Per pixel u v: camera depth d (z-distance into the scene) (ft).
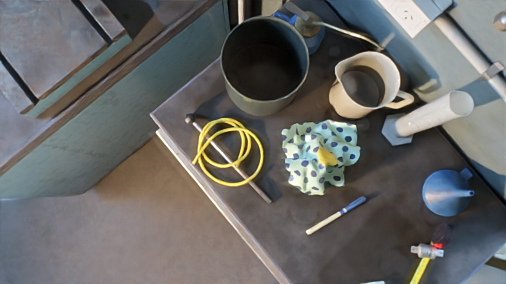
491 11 2.068
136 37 3.630
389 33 3.007
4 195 3.949
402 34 2.876
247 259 6.064
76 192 5.585
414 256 3.190
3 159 3.513
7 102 3.564
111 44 3.434
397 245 3.198
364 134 3.286
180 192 6.160
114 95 3.832
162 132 3.386
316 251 3.190
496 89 2.320
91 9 3.382
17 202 6.132
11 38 3.353
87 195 6.148
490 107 2.613
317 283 3.165
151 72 3.994
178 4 3.663
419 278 3.148
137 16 3.650
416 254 3.191
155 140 6.239
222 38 4.598
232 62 3.341
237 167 3.192
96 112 3.864
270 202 3.198
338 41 3.364
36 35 3.357
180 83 4.869
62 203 6.134
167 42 3.695
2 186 3.747
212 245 6.083
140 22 3.644
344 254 3.189
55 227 6.097
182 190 6.164
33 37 3.355
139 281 6.023
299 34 2.822
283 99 2.803
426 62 2.868
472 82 2.592
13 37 3.354
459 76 2.662
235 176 3.247
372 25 3.128
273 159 3.262
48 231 6.091
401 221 3.217
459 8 2.242
